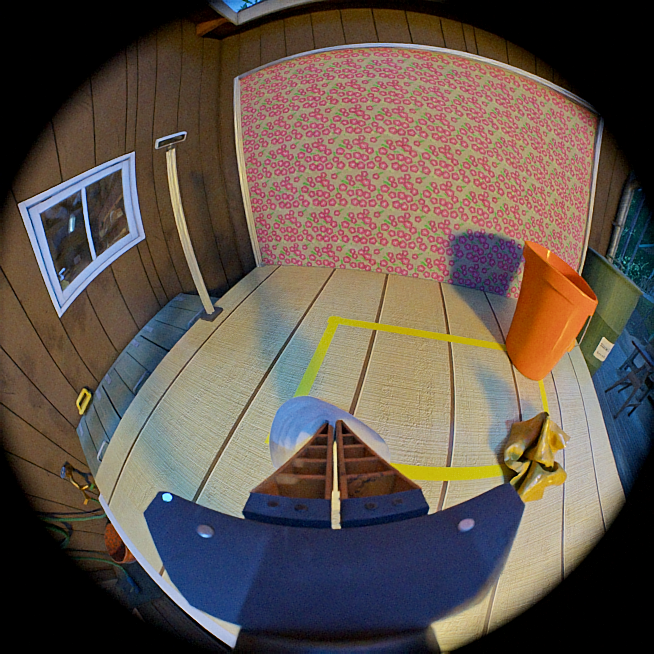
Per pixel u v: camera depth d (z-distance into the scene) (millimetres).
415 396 373
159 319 915
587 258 346
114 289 656
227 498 238
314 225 704
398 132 401
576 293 149
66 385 309
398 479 74
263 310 622
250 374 445
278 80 303
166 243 942
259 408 381
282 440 174
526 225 399
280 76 286
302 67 248
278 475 78
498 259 533
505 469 207
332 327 541
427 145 399
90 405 445
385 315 562
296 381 426
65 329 334
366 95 324
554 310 221
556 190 216
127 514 117
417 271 689
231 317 611
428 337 487
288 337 526
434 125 335
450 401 351
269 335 537
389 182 529
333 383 416
